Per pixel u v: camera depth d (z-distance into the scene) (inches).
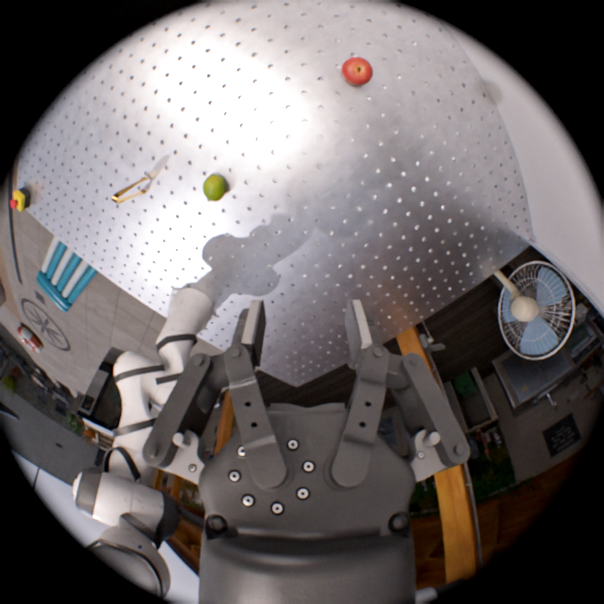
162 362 104.98
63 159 13.28
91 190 17.11
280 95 13.40
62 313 81.70
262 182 19.02
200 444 3.10
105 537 4.61
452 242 22.36
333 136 15.96
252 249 24.03
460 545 16.84
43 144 10.65
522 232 19.80
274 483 2.21
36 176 13.10
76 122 10.85
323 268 25.67
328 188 19.39
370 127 15.10
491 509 68.98
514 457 75.46
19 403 155.94
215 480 2.41
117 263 24.53
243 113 14.40
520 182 15.50
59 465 165.58
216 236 22.83
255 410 3.07
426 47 8.45
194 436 3.10
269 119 14.92
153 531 7.54
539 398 78.66
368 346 4.37
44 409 190.53
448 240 22.24
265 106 14.07
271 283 27.21
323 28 8.63
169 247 23.47
